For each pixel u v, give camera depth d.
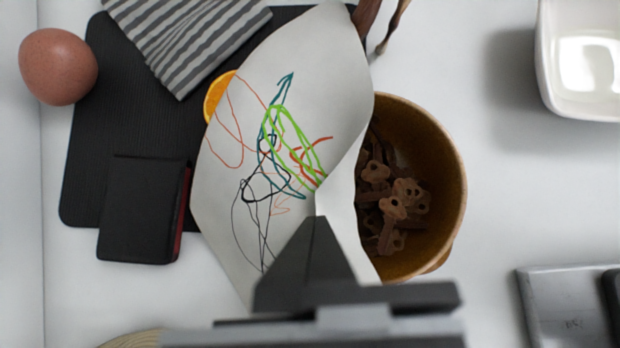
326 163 0.222
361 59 0.204
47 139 0.303
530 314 0.232
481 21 0.279
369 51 0.285
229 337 0.086
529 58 0.270
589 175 0.251
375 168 0.234
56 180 0.295
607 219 0.245
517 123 0.263
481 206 0.255
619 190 0.247
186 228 0.273
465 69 0.274
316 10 0.239
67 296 0.277
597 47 0.258
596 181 0.250
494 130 0.264
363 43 0.284
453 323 0.083
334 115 0.217
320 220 0.175
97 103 0.300
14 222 0.264
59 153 0.299
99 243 0.264
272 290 0.094
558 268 0.230
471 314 0.244
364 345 0.081
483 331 0.241
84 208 0.285
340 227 0.211
